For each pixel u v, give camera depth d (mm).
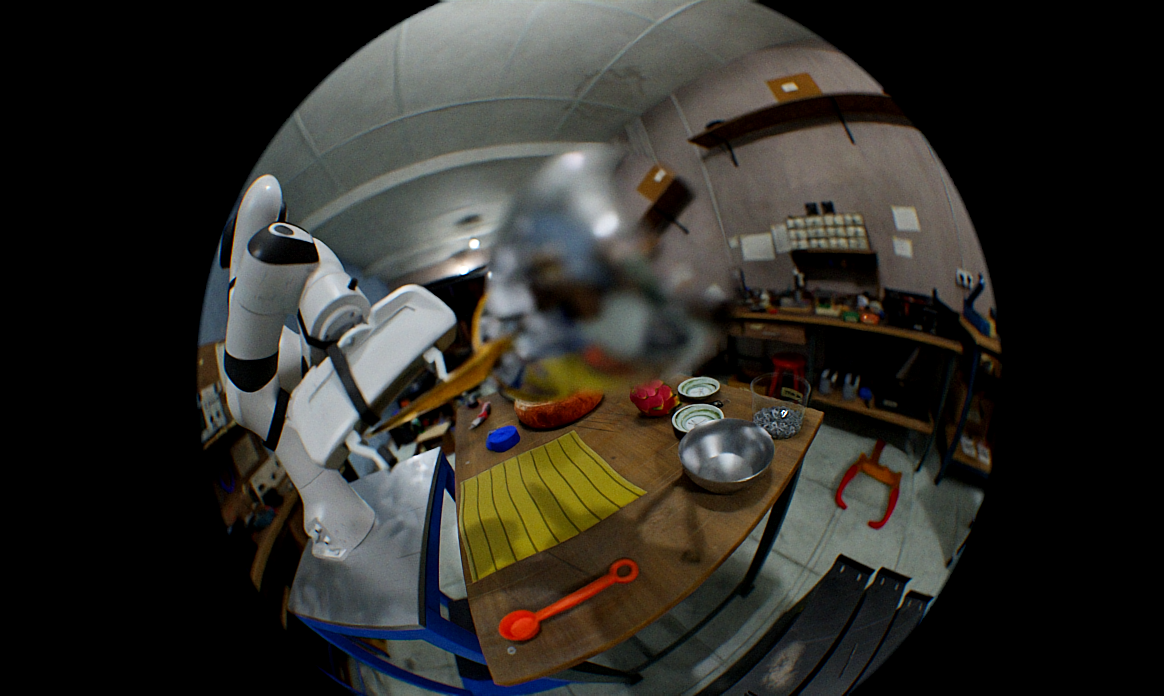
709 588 707
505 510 351
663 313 65
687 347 75
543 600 201
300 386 115
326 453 109
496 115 1356
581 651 138
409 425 2671
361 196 1297
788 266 1548
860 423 1096
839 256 1050
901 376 885
